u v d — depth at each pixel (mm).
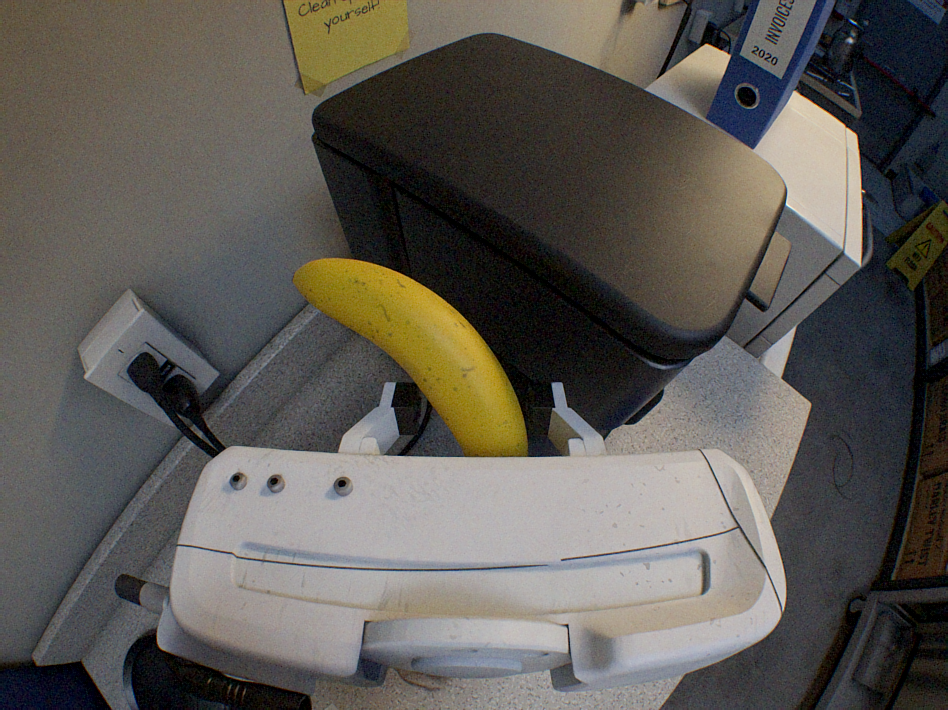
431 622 81
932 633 658
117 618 342
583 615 91
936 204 1330
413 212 206
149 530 357
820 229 349
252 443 456
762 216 172
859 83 1943
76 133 144
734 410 469
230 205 282
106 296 225
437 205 185
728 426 460
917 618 853
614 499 118
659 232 163
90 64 124
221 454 132
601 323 167
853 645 823
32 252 155
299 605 92
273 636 84
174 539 399
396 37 296
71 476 253
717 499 114
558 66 233
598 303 155
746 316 520
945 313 1344
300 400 481
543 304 184
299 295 420
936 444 1076
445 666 85
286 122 276
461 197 172
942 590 583
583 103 209
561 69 231
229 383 399
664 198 173
